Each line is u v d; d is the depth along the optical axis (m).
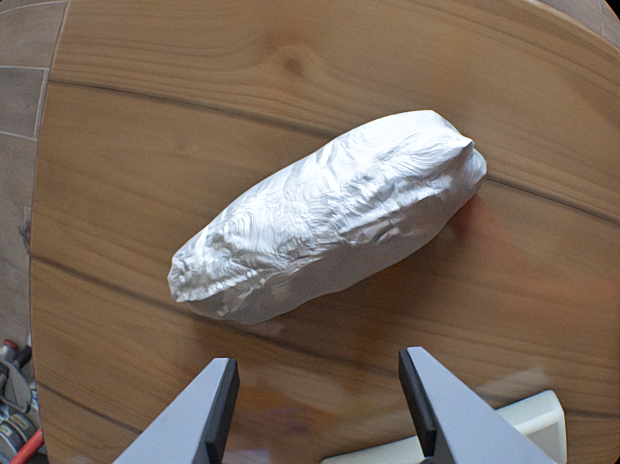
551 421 0.245
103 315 0.321
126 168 0.290
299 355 0.299
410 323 0.281
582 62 0.225
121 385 0.334
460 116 0.248
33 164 1.170
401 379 0.108
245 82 0.264
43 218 0.312
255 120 0.268
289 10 0.250
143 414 0.337
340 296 0.285
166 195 0.289
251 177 0.277
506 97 0.240
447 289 0.272
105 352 0.329
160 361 0.320
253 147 0.272
